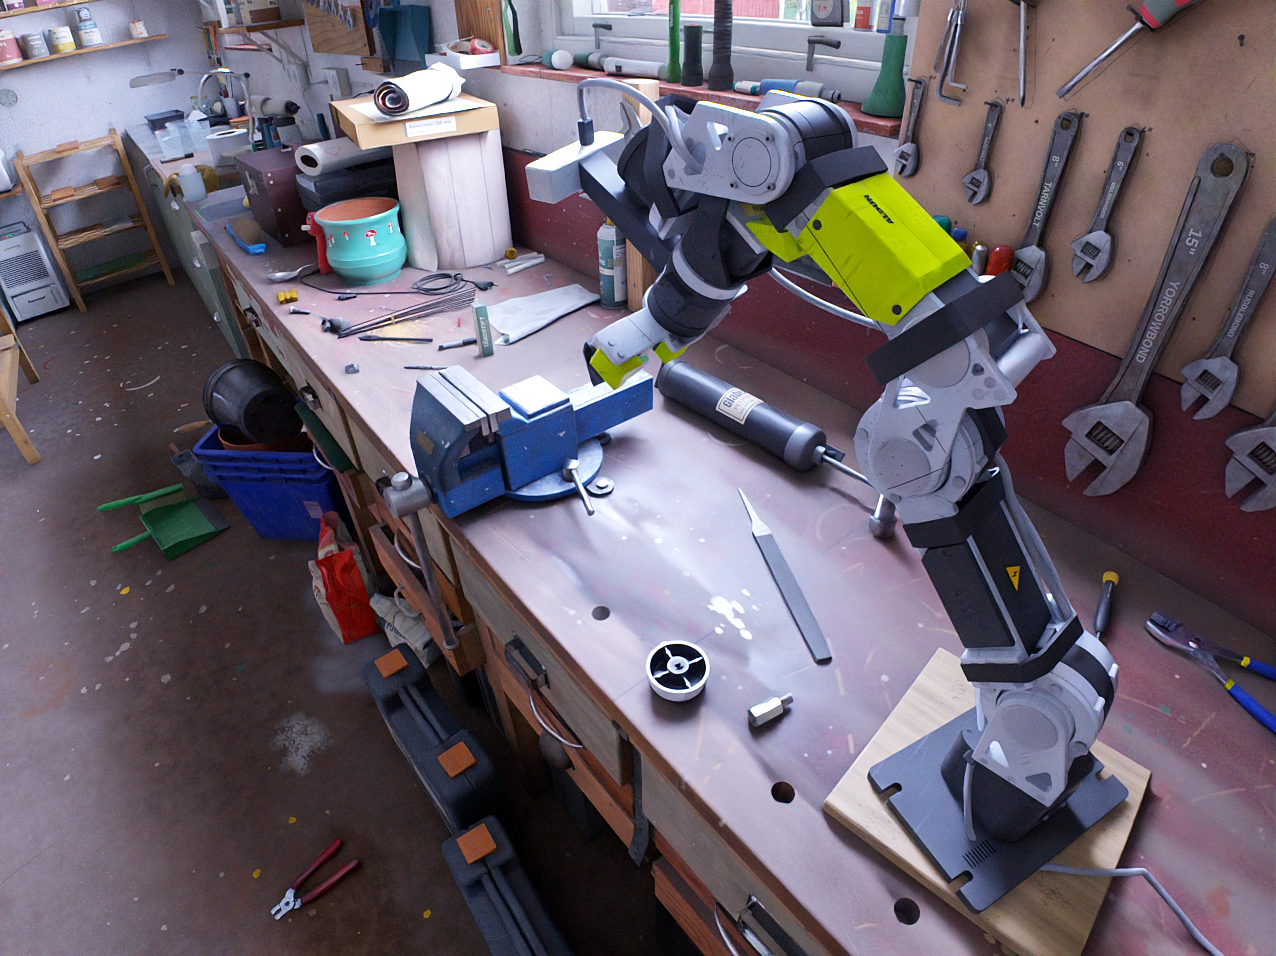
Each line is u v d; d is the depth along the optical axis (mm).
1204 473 630
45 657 1687
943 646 641
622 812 851
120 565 1972
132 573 1944
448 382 771
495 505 823
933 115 708
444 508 768
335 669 1673
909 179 765
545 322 1199
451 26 1454
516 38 1283
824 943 459
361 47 1835
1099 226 613
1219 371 570
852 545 756
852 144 385
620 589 711
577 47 1280
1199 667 603
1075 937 417
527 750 1285
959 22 624
